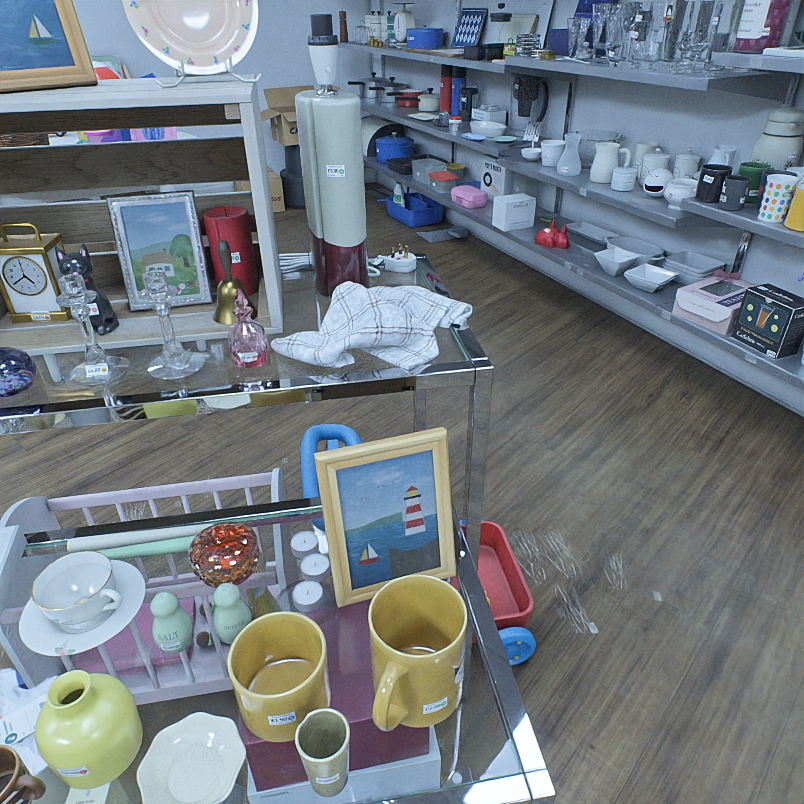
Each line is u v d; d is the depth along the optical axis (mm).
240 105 739
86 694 577
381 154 3833
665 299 2089
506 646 1267
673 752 1153
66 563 771
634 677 1281
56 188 952
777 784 1104
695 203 1814
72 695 632
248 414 2117
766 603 1430
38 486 1818
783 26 1543
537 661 1315
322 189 908
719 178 1763
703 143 2143
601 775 1121
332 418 2088
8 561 815
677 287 2171
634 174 2137
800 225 1572
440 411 2113
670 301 2074
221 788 591
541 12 2667
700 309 1900
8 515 1084
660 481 1792
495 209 2742
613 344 2496
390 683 571
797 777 1113
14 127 899
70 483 1828
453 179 3221
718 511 1685
